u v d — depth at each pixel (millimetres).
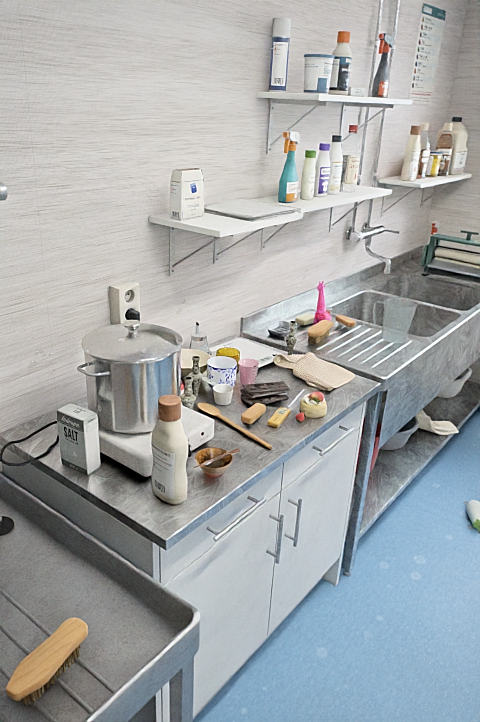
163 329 1478
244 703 1847
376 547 2523
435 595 2290
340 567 2289
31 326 1533
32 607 1174
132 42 1522
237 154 1979
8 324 1477
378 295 2847
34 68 1336
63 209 1506
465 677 1966
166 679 1039
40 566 1275
